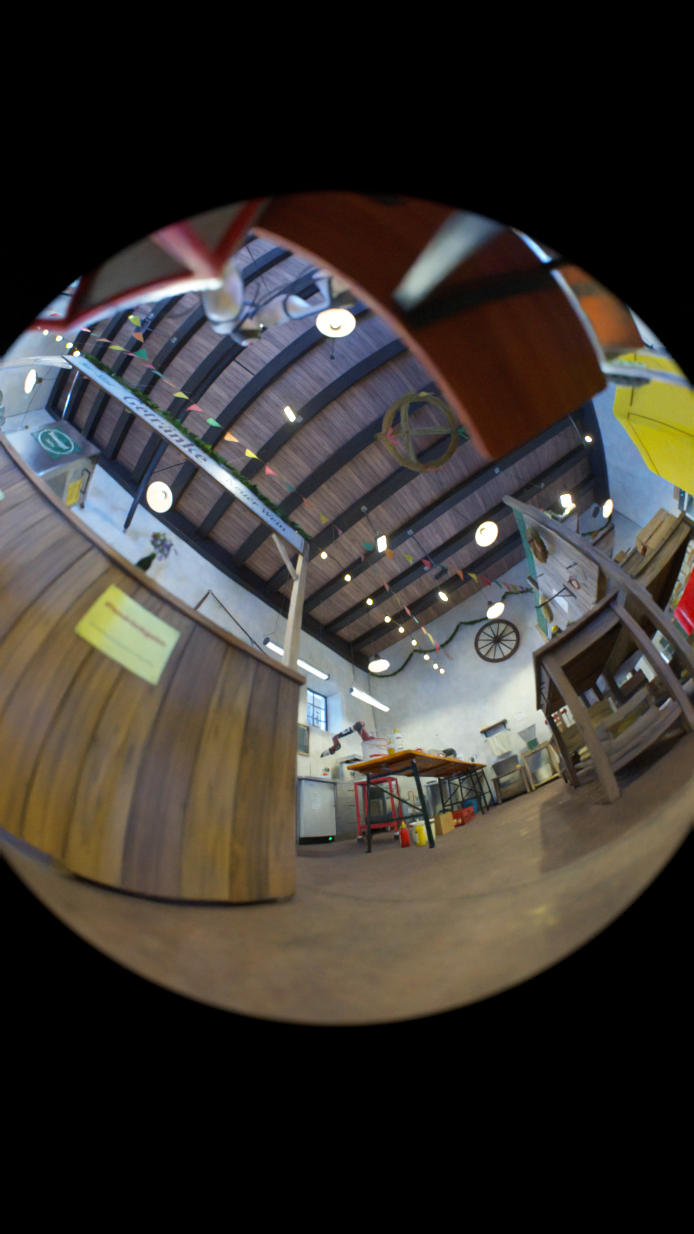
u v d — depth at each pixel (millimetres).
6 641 192
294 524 2010
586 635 748
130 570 625
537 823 623
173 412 2470
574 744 1132
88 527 516
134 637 555
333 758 3781
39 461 333
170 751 471
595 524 3509
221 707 687
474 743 3593
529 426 280
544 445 3036
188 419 2752
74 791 202
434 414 2987
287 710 903
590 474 3180
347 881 577
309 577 5058
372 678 6421
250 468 3344
